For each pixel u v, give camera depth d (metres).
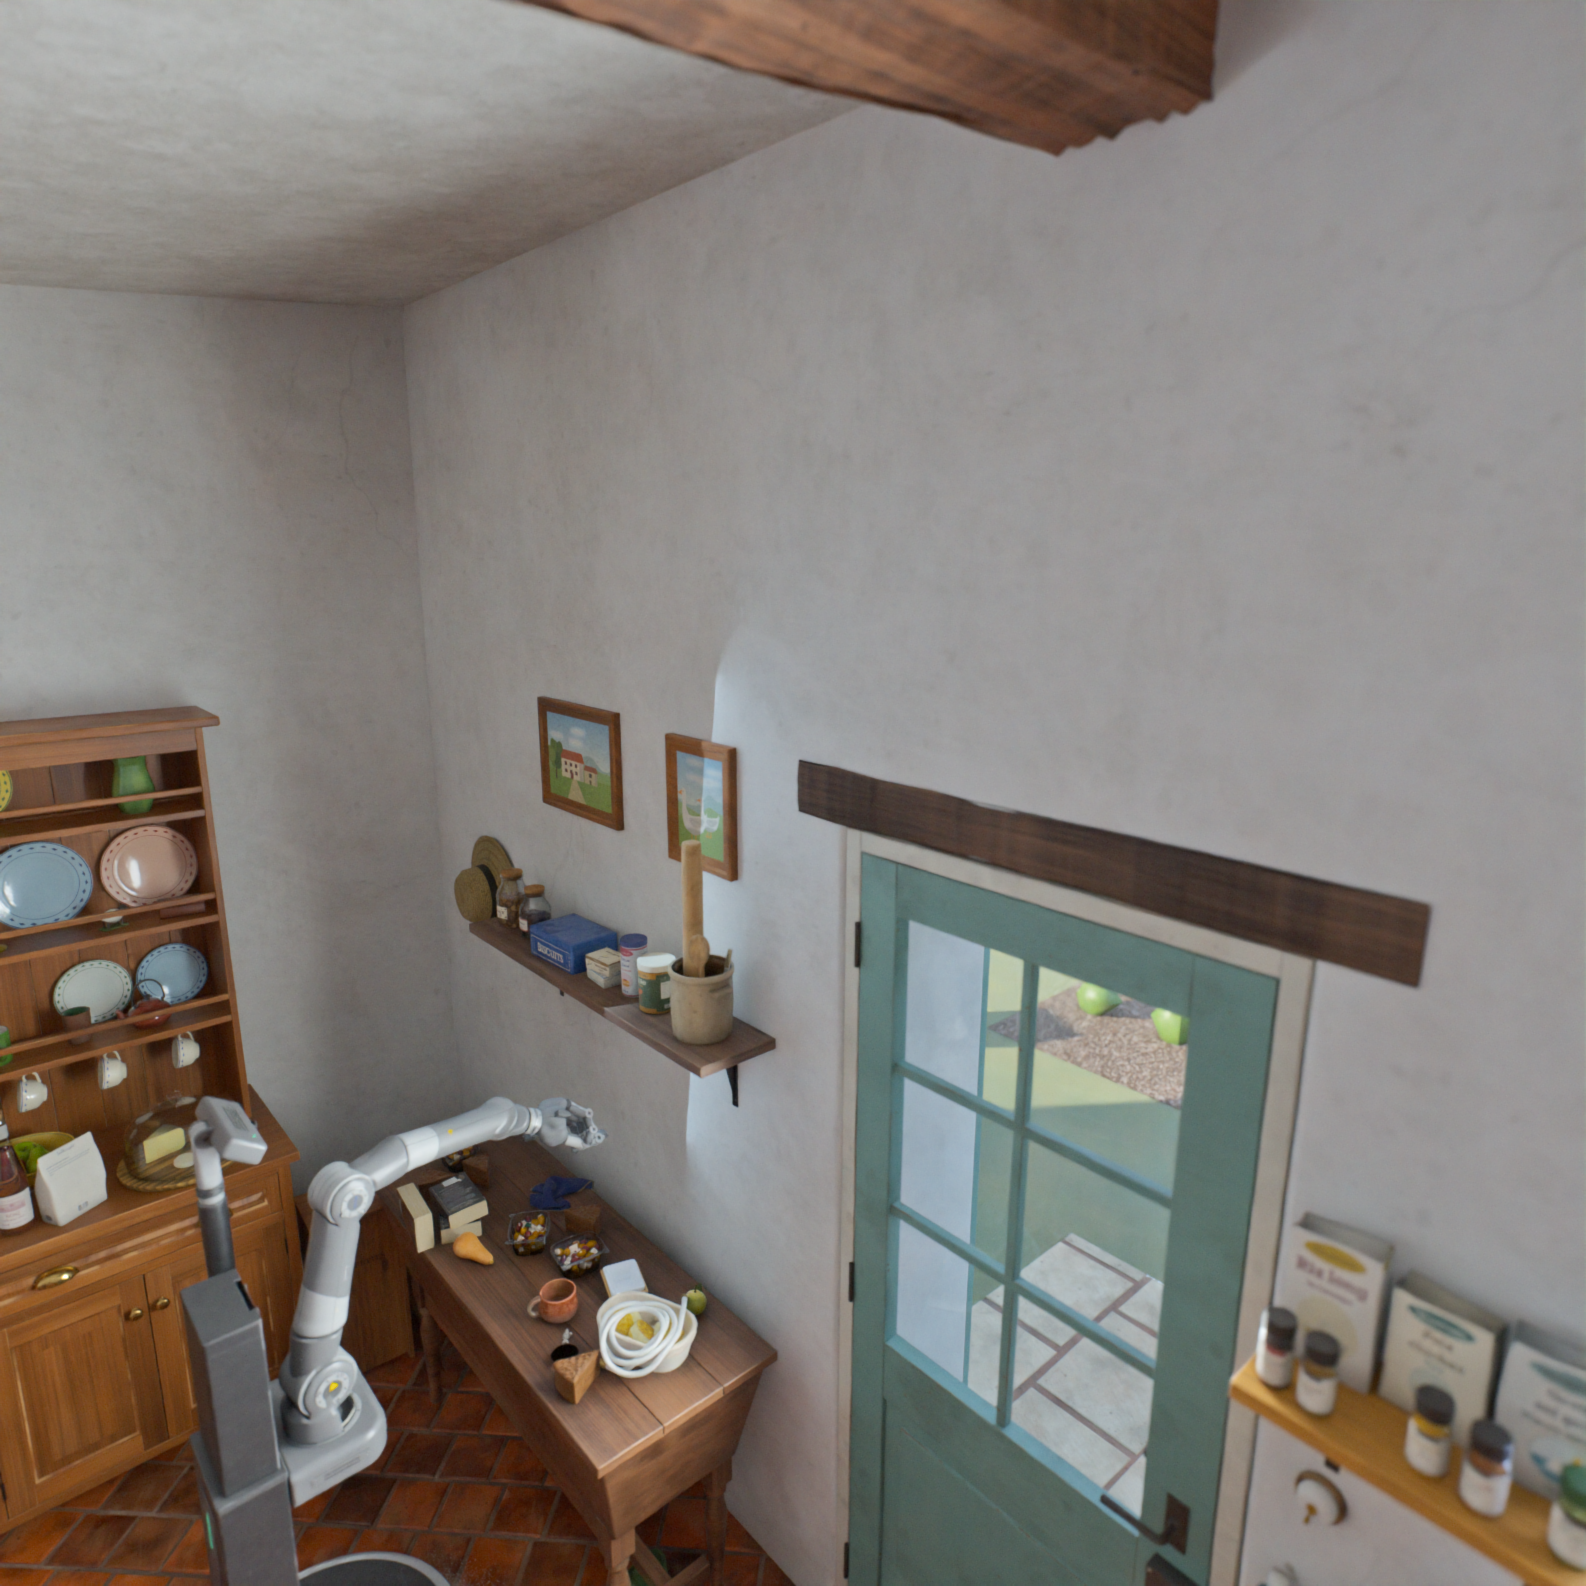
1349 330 1.308
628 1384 2.372
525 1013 3.469
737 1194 2.659
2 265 2.550
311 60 1.505
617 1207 3.175
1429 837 1.323
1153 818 1.617
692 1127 2.776
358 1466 2.103
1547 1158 1.274
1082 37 1.197
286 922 3.494
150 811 3.024
